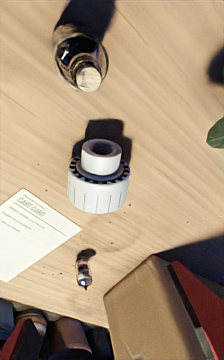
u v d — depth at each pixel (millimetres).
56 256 430
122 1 250
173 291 426
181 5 261
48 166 335
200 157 368
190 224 442
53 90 284
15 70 267
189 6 263
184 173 379
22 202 357
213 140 251
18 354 95
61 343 1875
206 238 470
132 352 414
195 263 507
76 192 297
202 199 414
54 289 477
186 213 426
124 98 302
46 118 300
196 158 368
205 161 373
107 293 504
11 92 278
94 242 427
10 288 454
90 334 2190
